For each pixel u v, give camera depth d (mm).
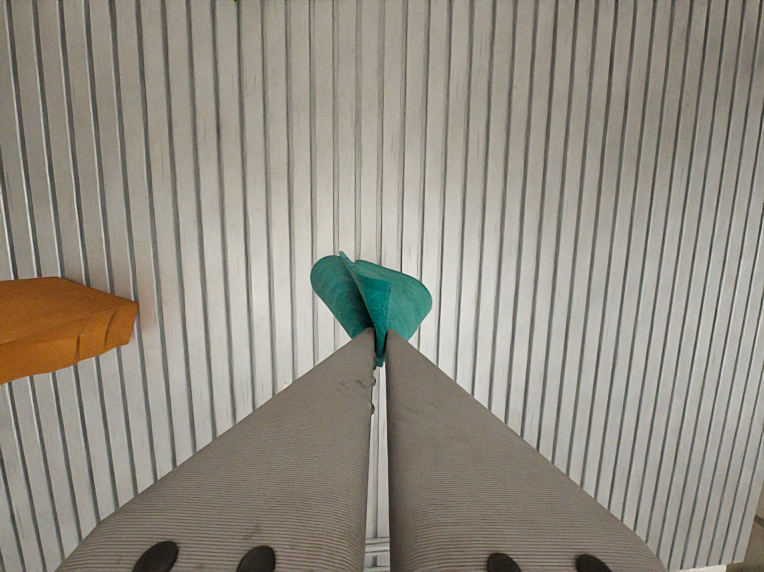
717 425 578
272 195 441
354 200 454
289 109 438
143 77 412
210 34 405
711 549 625
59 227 427
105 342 406
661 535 607
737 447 591
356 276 112
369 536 536
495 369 514
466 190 468
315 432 53
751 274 544
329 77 427
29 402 448
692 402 564
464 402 67
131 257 439
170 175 425
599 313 519
